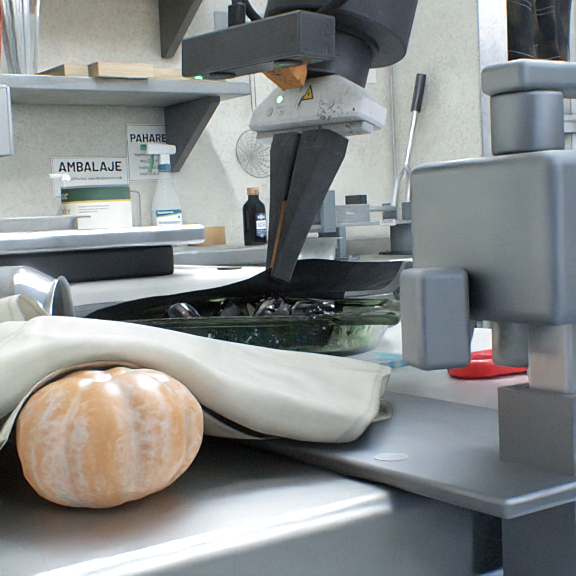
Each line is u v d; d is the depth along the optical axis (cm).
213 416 41.1
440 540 35.2
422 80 311.5
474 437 39.0
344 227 293.1
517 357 35.2
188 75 72.5
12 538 31.2
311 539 32.2
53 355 36.0
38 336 41.5
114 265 85.0
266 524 31.7
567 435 32.9
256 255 250.6
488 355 58.2
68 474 32.6
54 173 269.1
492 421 41.7
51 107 268.1
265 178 304.8
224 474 37.8
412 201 36.9
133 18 279.8
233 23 70.2
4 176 262.0
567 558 33.3
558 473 33.3
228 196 298.1
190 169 291.0
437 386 54.3
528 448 34.3
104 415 32.4
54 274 82.2
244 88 265.7
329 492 34.7
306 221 70.9
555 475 33.0
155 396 33.2
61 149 270.0
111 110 277.3
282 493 34.8
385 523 33.8
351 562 33.1
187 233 86.3
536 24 347.8
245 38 67.4
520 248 33.0
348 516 33.1
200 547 30.3
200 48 71.1
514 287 33.3
